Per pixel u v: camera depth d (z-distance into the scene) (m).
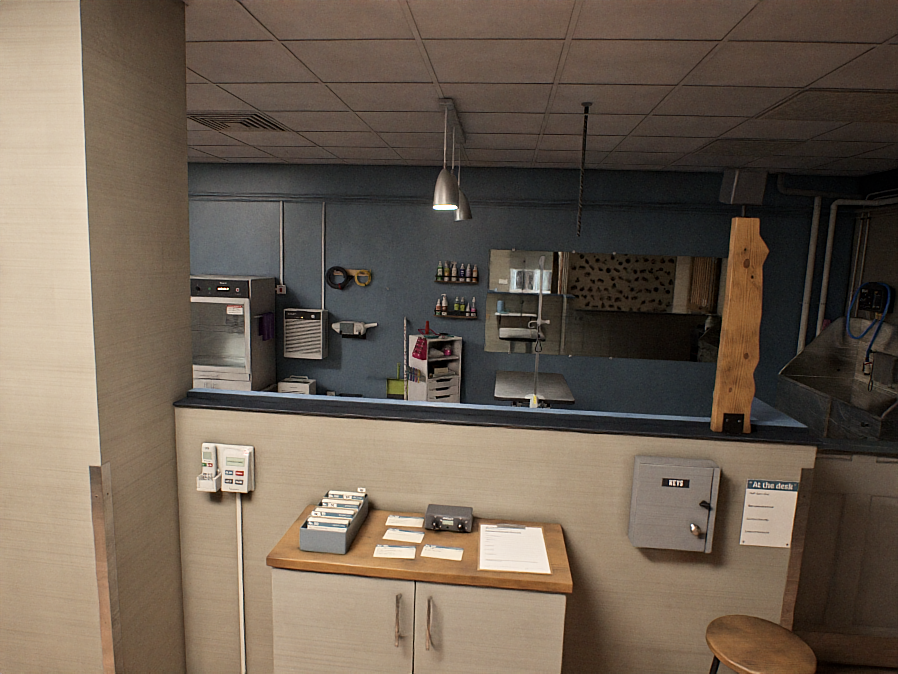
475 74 2.827
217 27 2.314
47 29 1.592
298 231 5.961
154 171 1.963
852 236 5.422
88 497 1.783
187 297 2.213
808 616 2.623
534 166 5.592
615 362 5.816
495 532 1.971
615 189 5.586
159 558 2.099
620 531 2.051
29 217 1.675
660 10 2.021
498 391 4.114
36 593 1.854
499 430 2.045
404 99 3.331
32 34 1.599
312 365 6.146
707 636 1.861
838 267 5.473
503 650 1.740
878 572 2.562
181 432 2.172
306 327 5.896
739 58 2.455
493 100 3.288
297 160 5.701
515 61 2.617
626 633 2.102
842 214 5.403
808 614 2.621
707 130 3.809
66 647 1.871
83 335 1.709
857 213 5.365
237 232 6.029
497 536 1.942
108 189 1.738
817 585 2.598
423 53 2.540
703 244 5.573
